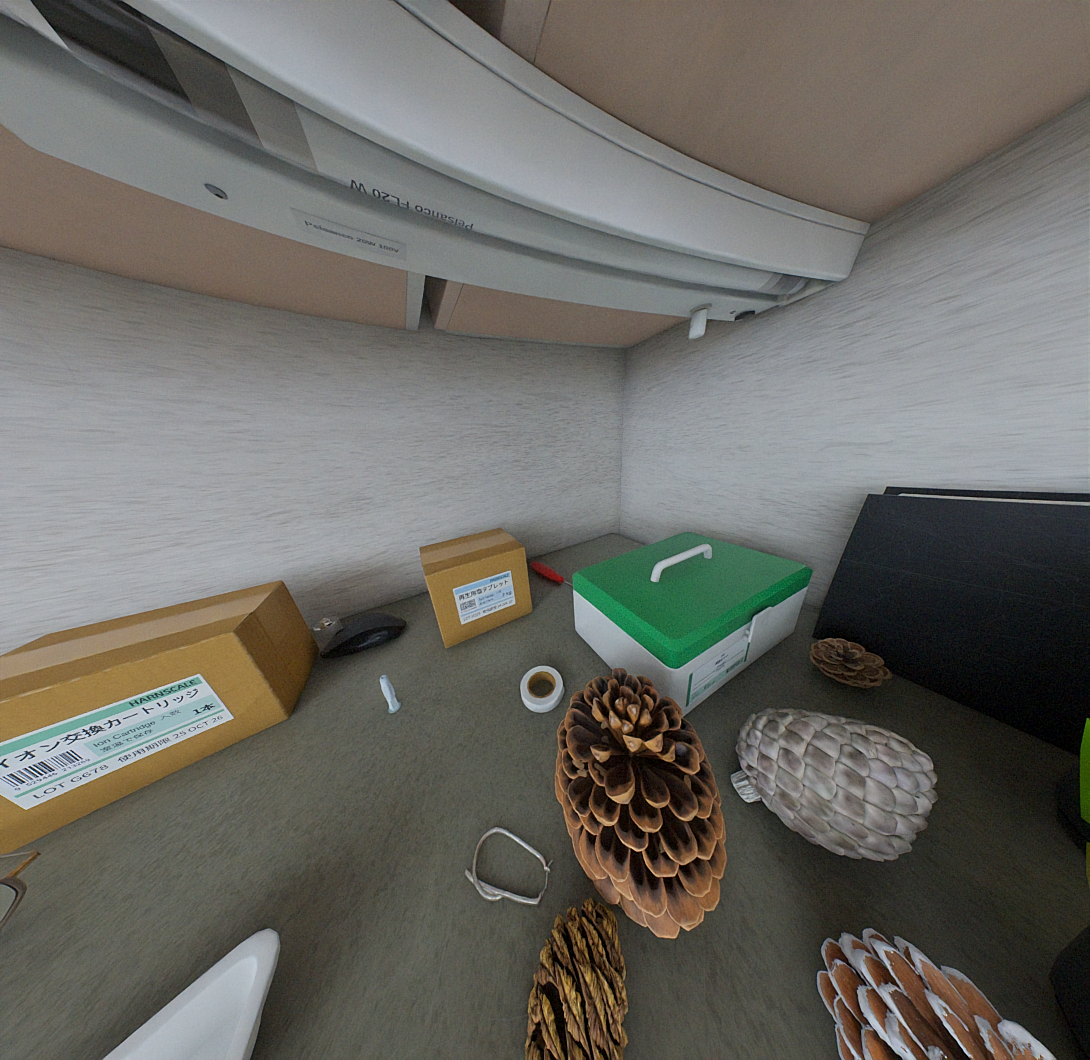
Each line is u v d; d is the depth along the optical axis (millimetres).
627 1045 157
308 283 312
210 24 117
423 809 234
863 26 175
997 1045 127
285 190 169
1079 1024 157
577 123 172
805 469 407
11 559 348
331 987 179
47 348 320
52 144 164
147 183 174
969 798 234
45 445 334
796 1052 157
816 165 242
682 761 179
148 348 339
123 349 334
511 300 360
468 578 380
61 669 261
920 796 181
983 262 293
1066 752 265
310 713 327
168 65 129
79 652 278
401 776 256
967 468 313
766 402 427
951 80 215
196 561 399
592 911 166
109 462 350
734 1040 158
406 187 162
